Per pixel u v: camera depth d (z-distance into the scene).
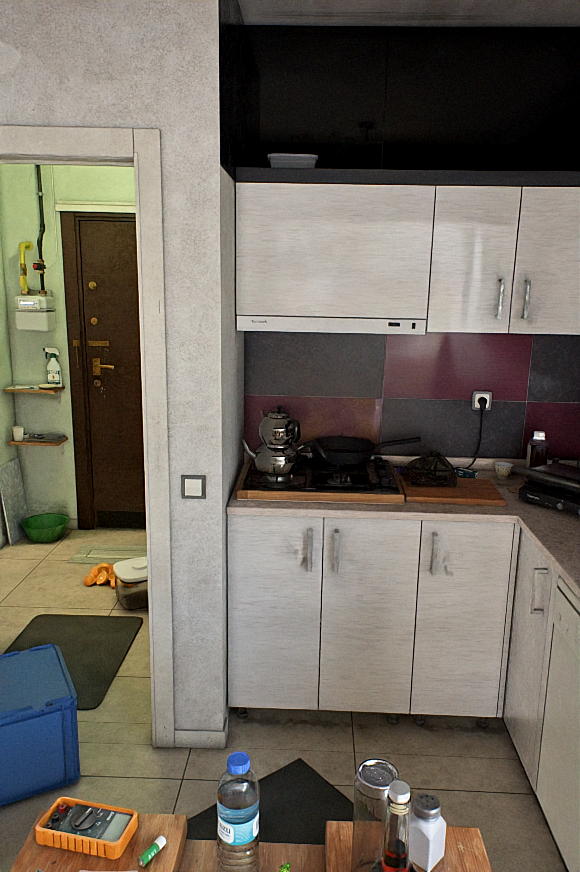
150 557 2.359
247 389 2.944
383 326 2.550
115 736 2.589
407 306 2.529
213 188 2.095
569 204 2.432
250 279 2.524
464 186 2.429
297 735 2.612
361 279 2.512
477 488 2.626
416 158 2.711
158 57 2.018
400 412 2.946
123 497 4.616
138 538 4.523
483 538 2.440
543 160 2.699
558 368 2.883
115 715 2.710
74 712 2.333
